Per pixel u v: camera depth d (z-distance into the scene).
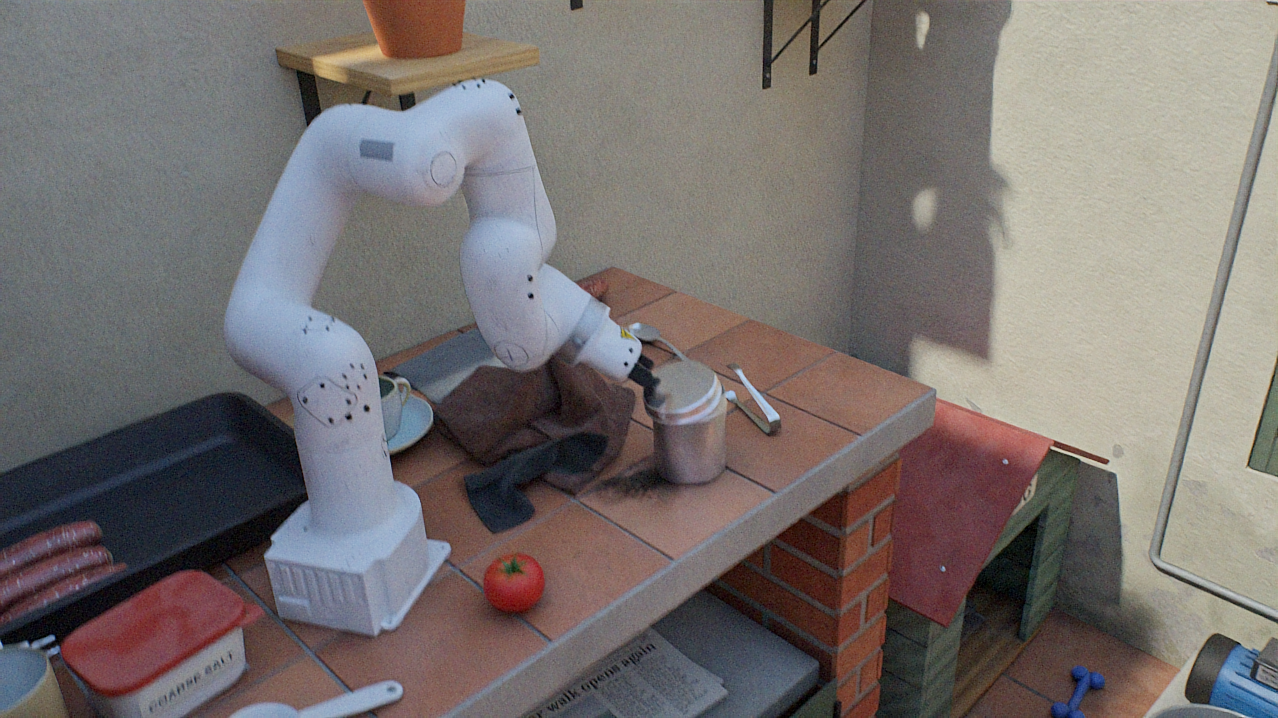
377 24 1.141
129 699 0.841
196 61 1.177
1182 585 1.983
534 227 1.032
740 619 1.580
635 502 1.145
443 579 1.041
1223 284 1.723
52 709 0.808
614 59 1.609
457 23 1.157
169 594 0.927
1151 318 1.845
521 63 1.182
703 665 1.498
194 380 1.295
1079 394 1.998
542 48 1.507
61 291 1.155
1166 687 2.010
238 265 1.288
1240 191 1.651
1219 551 1.906
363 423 0.937
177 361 1.272
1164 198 1.757
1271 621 1.883
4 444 1.165
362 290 1.423
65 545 1.066
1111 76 1.751
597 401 1.251
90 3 1.087
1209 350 1.792
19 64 1.060
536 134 1.548
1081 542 2.111
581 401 1.248
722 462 1.179
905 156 2.093
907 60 2.015
